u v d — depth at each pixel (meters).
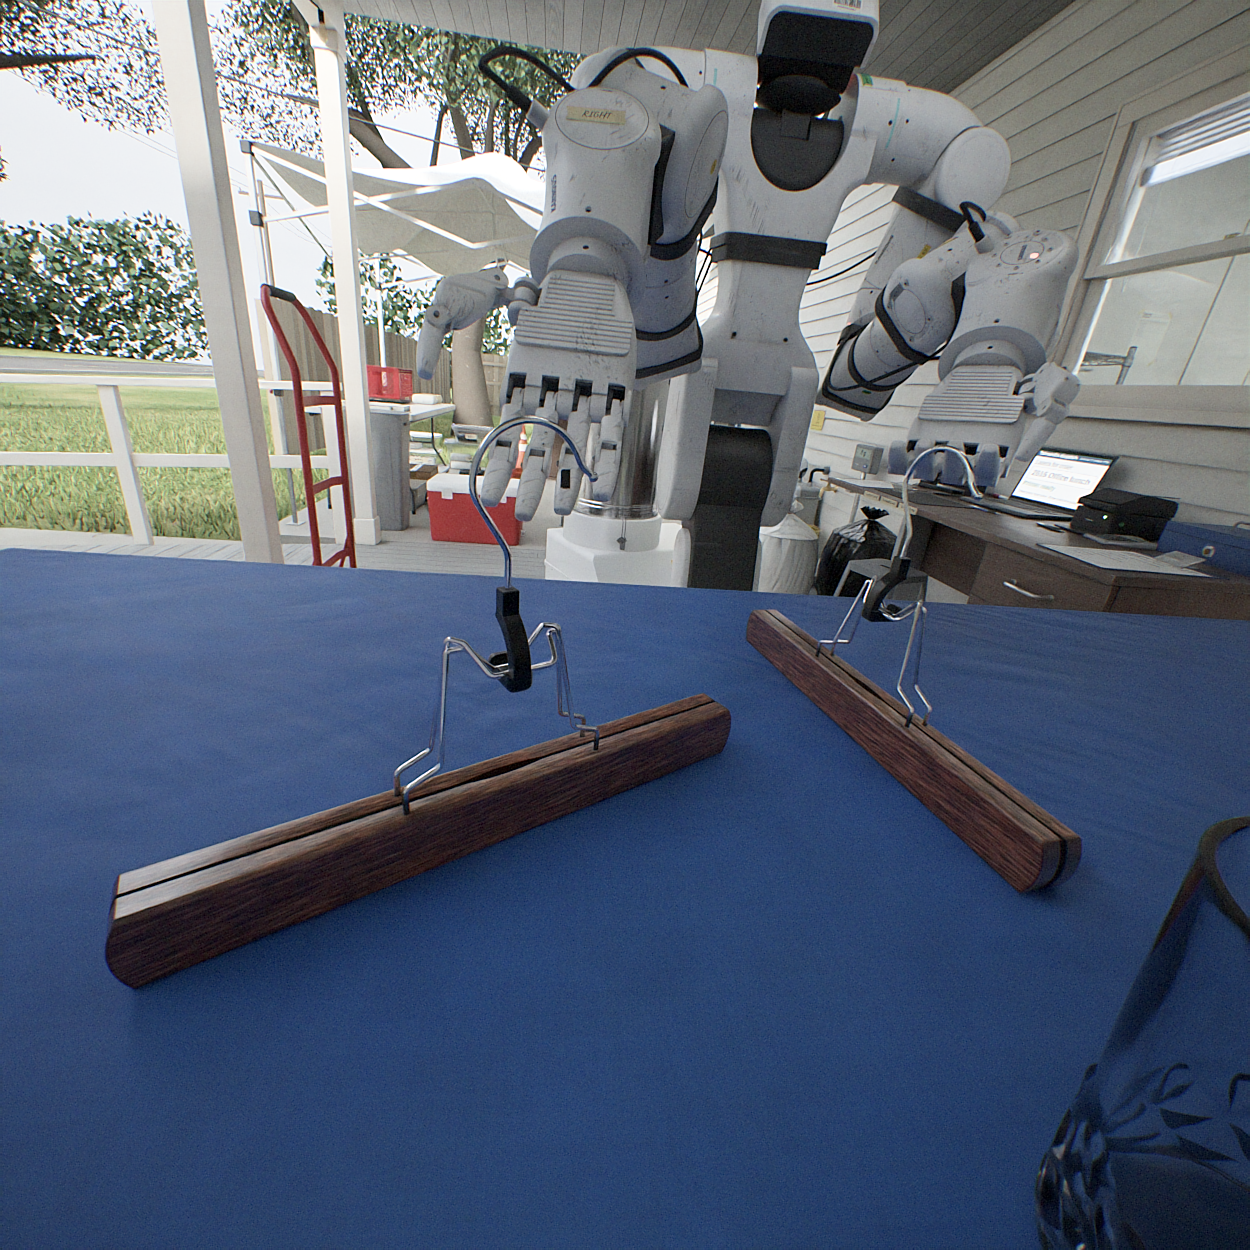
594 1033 0.197
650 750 0.316
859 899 0.262
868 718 0.373
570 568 2.276
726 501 0.868
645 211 0.375
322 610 0.510
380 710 0.370
